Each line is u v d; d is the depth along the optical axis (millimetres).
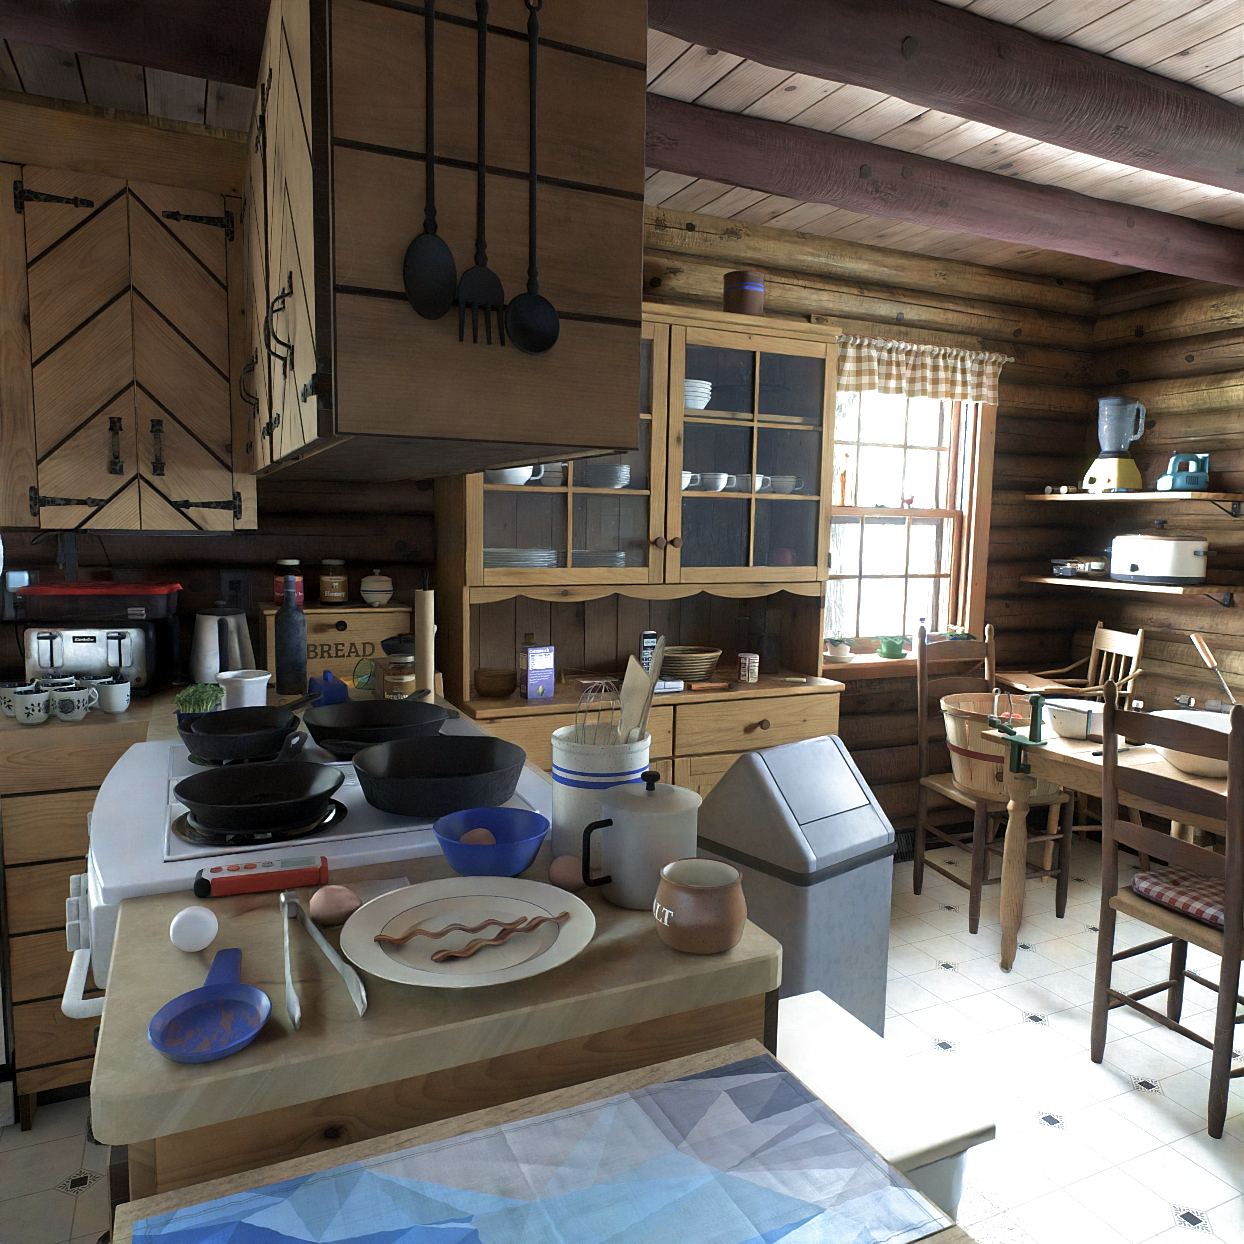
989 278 3746
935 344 3635
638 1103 827
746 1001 1004
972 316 3729
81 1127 2070
